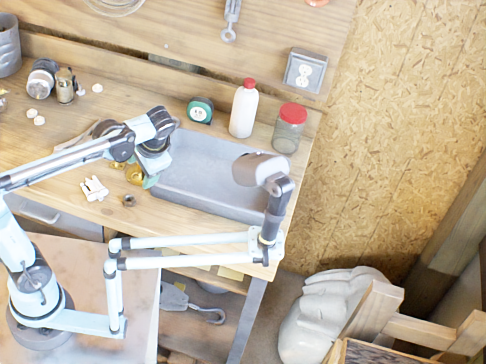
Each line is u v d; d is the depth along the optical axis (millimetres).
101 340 1085
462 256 1767
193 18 1410
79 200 1255
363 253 2077
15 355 1017
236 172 806
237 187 1373
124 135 827
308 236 2097
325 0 1227
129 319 1135
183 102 1606
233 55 1457
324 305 1781
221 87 1542
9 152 1331
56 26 1545
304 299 1834
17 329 1015
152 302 1178
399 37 1438
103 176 1326
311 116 1525
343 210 1950
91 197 1253
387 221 1926
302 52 1368
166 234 1226
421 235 1926
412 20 1392
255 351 1972
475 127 1557
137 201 1285
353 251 2085
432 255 1829
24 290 920
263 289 1289
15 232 835
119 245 862
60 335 1030
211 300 1837
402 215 1886
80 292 1161
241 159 807
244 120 1471
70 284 1171
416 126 1620
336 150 1774
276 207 786
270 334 2037
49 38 1585
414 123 1615
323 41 1353
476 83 1458
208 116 1514
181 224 1256
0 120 1416
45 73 1479
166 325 1734
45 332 1017
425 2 1344
